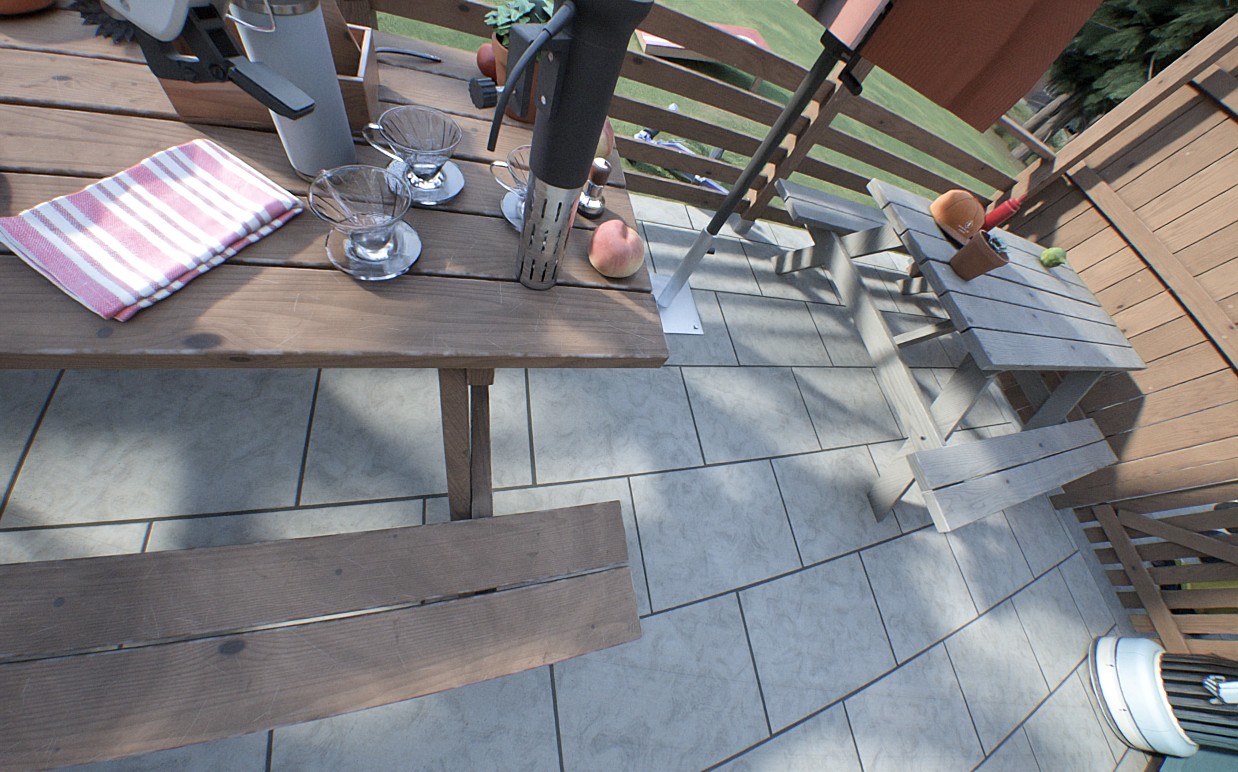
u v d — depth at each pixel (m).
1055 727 1.365
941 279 1.054
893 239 1.446
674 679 1.002
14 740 0.333
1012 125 1.679
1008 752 1.241
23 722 0.342
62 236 0.317
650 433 1.331
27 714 0.346
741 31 3.247
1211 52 1.352
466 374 0.539
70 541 0.684
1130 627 1.853
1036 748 1.289
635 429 1.318
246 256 0.393
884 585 1.388
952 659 1.343
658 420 1.367
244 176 0.415
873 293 2.377
